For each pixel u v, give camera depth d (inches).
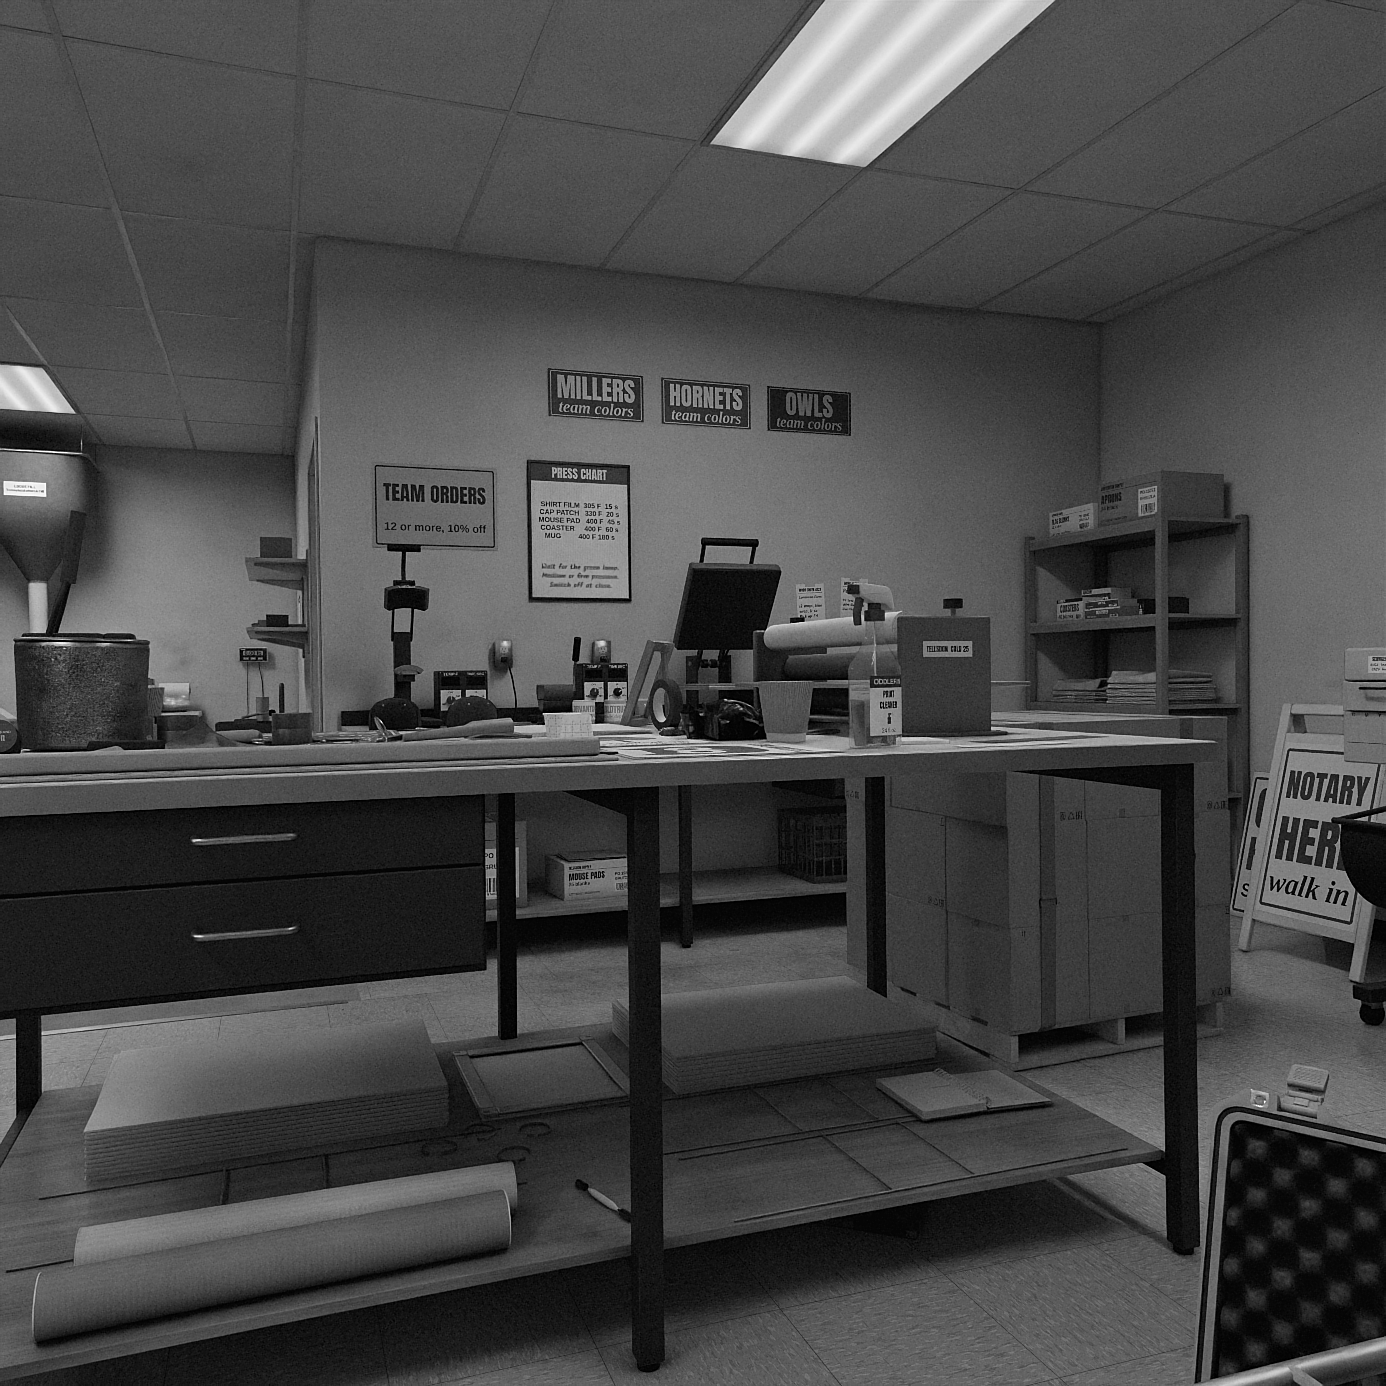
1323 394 182.52
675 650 201.00
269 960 60.20
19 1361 59.05
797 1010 106.66
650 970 67.92
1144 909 124.36
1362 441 176.23
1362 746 138.89
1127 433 223.37
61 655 81.09
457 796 63.37
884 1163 80.48
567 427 194.22
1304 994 146.12
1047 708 218.11
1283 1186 49.53
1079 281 204.84
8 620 329.73
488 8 120.00
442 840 63.10
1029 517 225.18
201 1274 62.43
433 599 187.03
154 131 146.43
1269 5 121.92
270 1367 69.46
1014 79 135.41
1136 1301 75.58
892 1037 100.98
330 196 165.68
